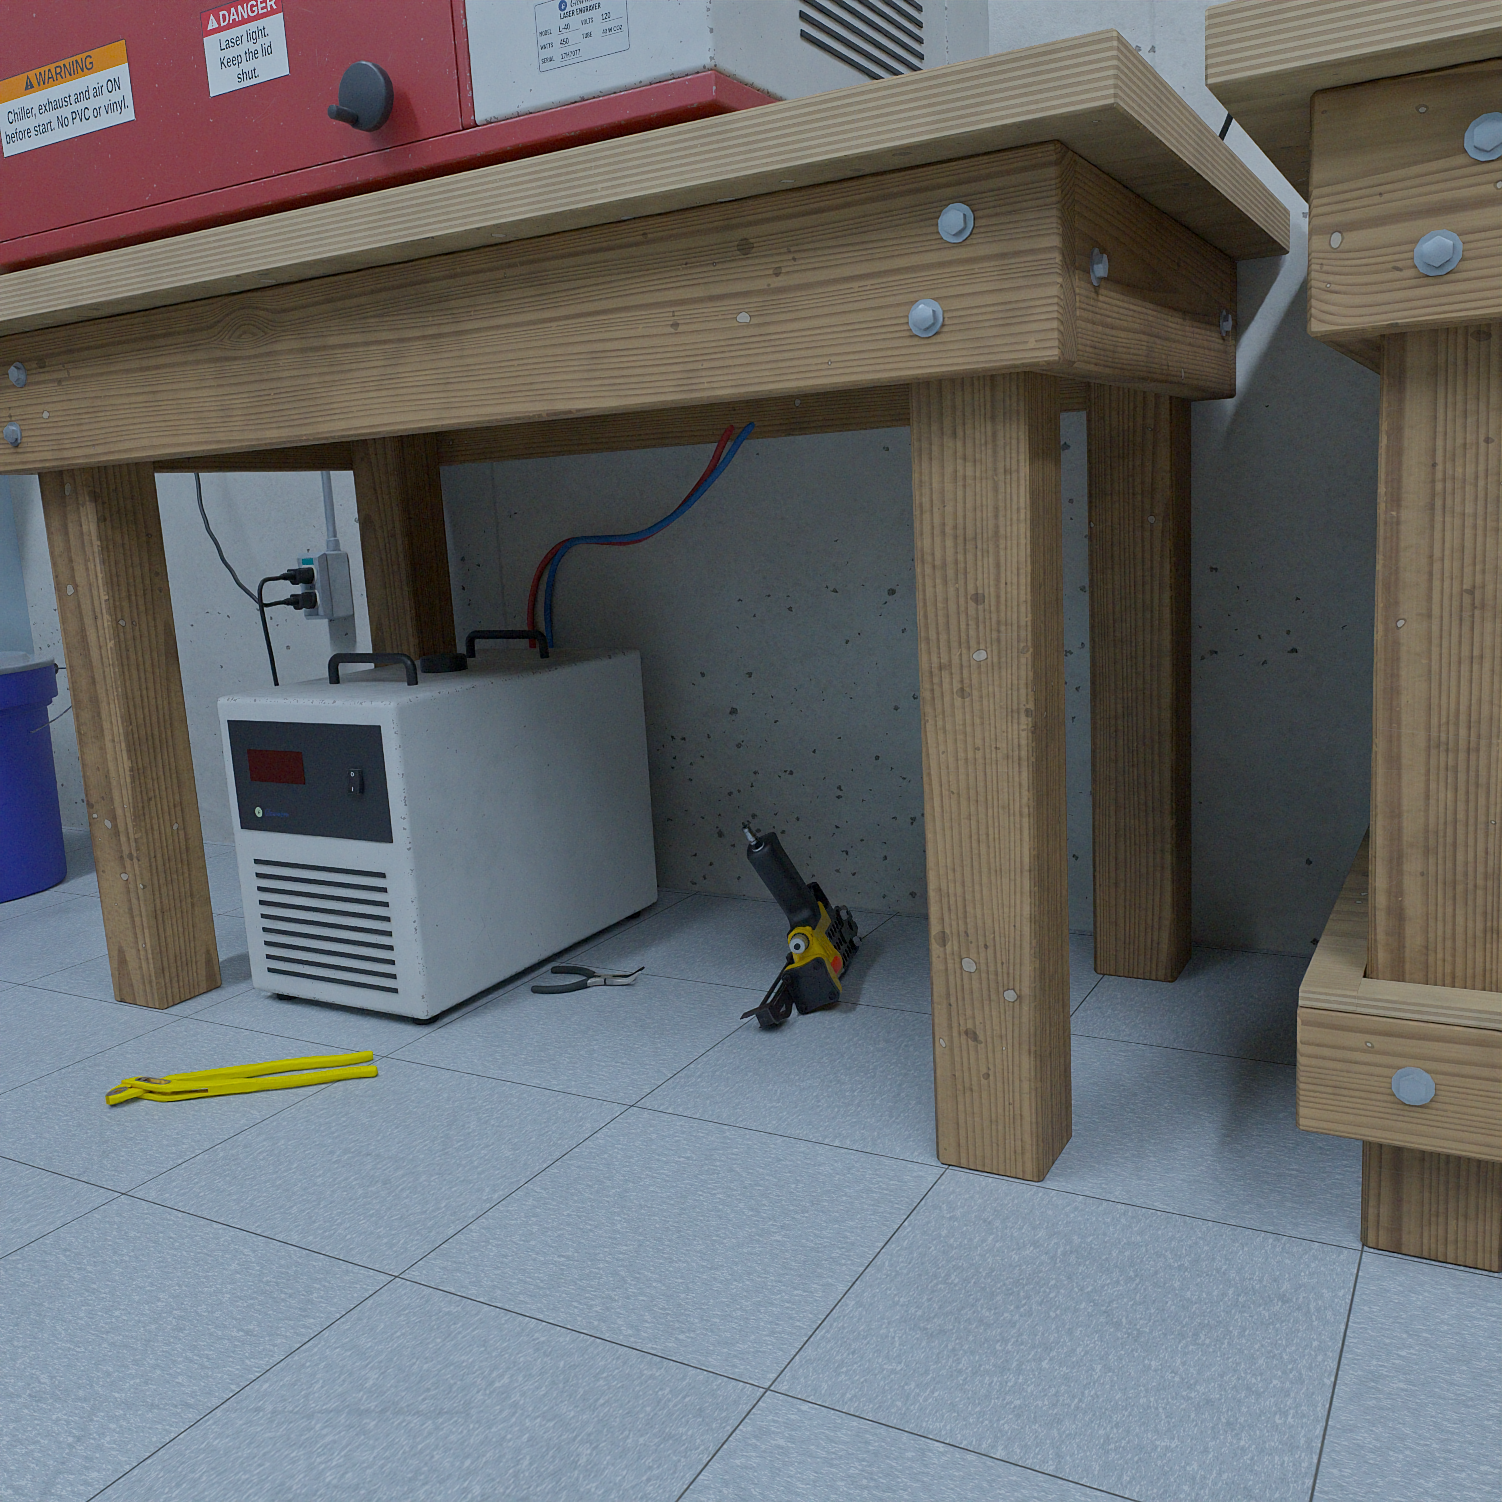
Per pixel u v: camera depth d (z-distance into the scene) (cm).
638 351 105.9
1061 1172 108.0
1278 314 143.2
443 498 202.8
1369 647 144.8
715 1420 81.2
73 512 148.7
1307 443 144.1
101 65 126.0
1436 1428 76.9
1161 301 113.8
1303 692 148.8
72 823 262.2
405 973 145.3
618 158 98.1
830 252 96.8
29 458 144.7
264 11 115.4
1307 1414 78.7
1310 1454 75.5
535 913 160.7
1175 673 141.2
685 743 189.6
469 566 202.7
